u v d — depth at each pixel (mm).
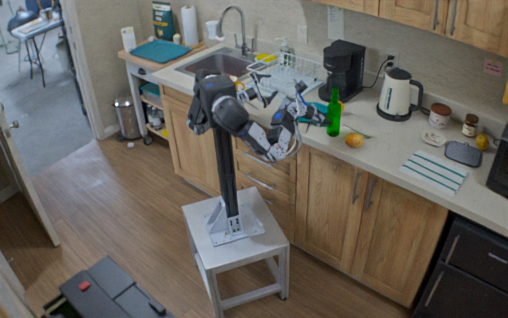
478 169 1615
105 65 3266
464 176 1565
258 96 1900
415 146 1760
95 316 975
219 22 2286
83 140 3554
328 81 1979
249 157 2272
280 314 2141
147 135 3365
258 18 2483
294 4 2247
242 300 2067
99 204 2878
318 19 2197
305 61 2249
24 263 2427
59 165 3274
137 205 2859
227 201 1906
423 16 1468
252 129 1496
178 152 2796
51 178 3139
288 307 2175
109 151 3394
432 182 1555
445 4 1374
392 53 1995
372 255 2008
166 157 3288
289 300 2211
